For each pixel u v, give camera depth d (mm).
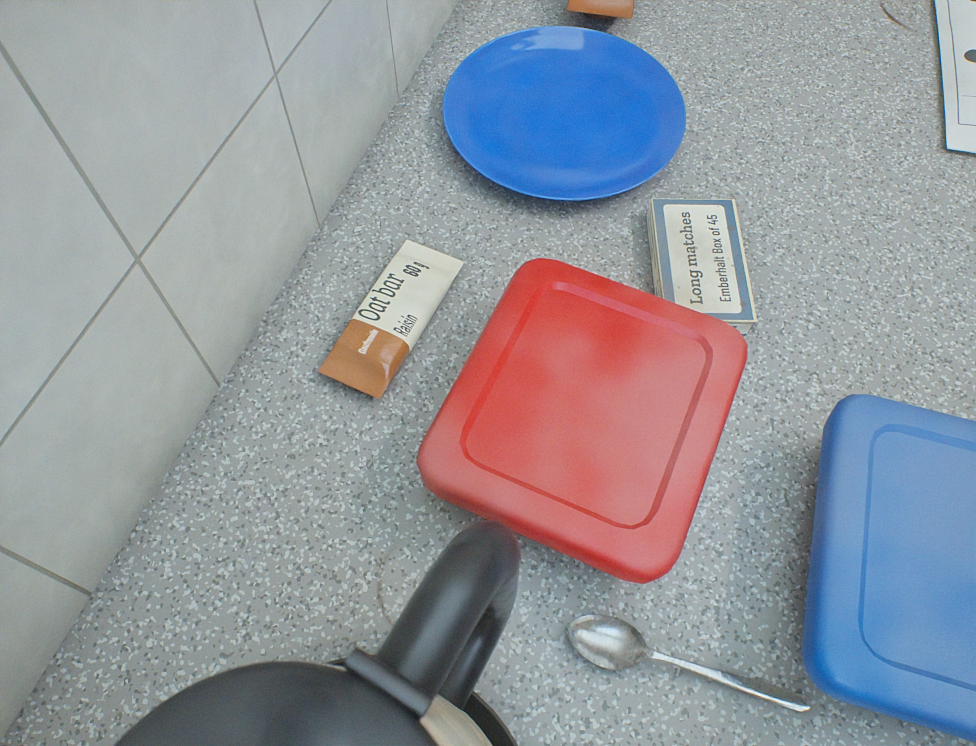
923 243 582
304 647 438
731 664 435
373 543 467
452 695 367
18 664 407
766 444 501
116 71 340
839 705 425
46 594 411
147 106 366
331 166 572
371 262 569
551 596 453
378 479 487
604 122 632
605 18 695
